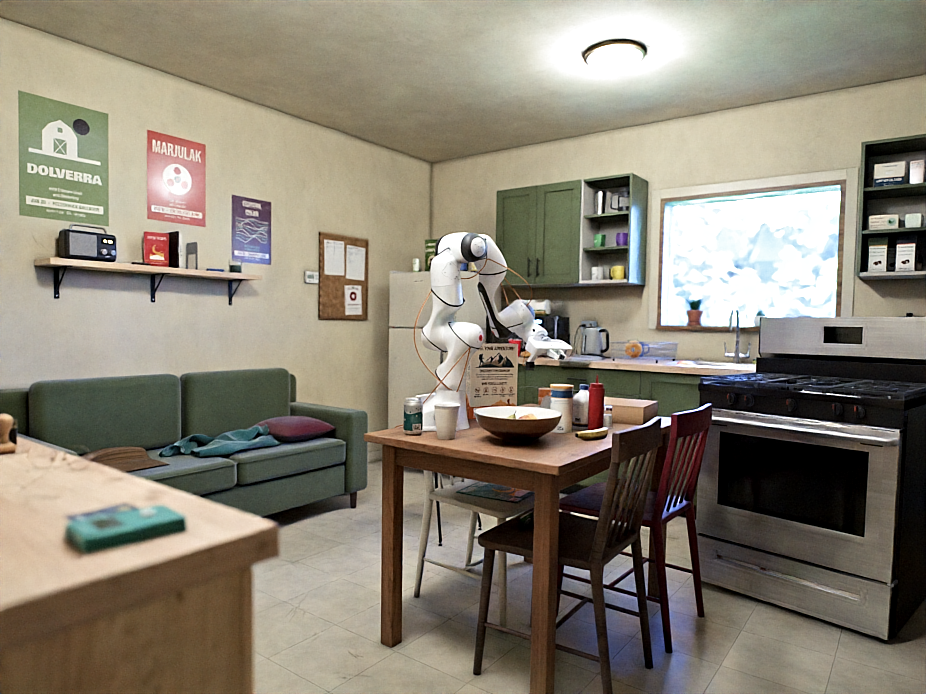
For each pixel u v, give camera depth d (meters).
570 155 4.673
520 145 4.892
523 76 3.528
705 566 2.720
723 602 2.554
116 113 3.338
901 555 2.244
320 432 3.600
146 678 0.692
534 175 4.863
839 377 2.843
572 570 2.872
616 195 4.451
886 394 2.204
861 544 2.270
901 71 3.341
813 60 3.234
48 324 3.120
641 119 4.224
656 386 3.720
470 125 4.419
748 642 2.228
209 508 0.893
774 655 2.139
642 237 4.272
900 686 1.954
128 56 3.325
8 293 2.975
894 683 1.971
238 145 3.941
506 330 2.435
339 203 4.641
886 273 3.266
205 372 3.491
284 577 2.739
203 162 3.754
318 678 1.963
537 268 4.459
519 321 2.446
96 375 3.316
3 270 2.955
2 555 0.700
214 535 0.781
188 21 2.927
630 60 3.123
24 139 2.998
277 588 2.624
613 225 4.471
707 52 3.171
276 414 3.841
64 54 3.121
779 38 2.998
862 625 2.271
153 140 3.504
